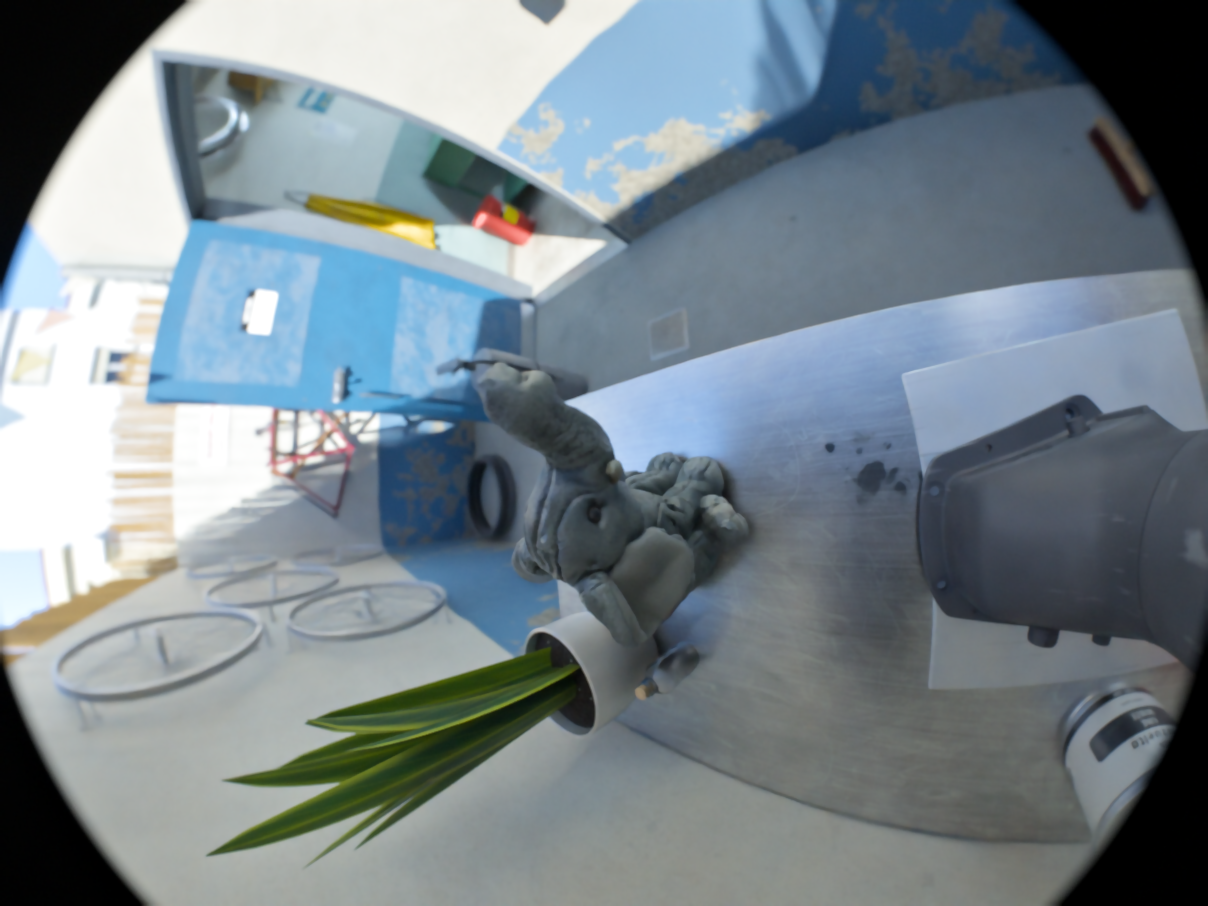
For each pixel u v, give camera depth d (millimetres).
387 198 1581
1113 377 78
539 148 904
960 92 346
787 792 264
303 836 176
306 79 388
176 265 623
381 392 1395
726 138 852
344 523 1958
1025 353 135
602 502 227
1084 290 87
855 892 124
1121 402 75
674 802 297
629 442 441
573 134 855
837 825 208
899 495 224
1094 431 78
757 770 295
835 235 847
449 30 411
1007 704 131
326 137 1191
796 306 980
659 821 271
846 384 254
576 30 473
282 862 131
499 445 2460
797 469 290
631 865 215
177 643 455
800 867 173
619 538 229
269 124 890
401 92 565
